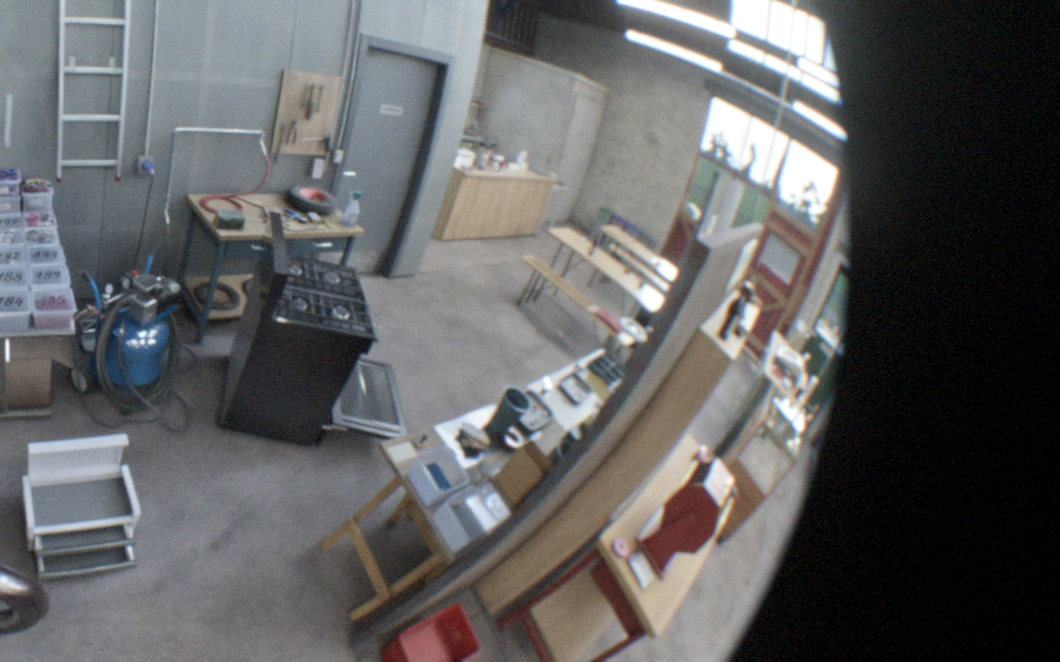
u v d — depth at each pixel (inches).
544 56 197.14
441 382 99.07
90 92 112.76
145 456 92.01
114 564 67.54
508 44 205.34
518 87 191.18
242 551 69.98
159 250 135.05
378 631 44.14
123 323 98.18
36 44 106.72
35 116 115.12
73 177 123.24
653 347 16.39
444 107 114.67
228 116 116.59
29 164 121.02
